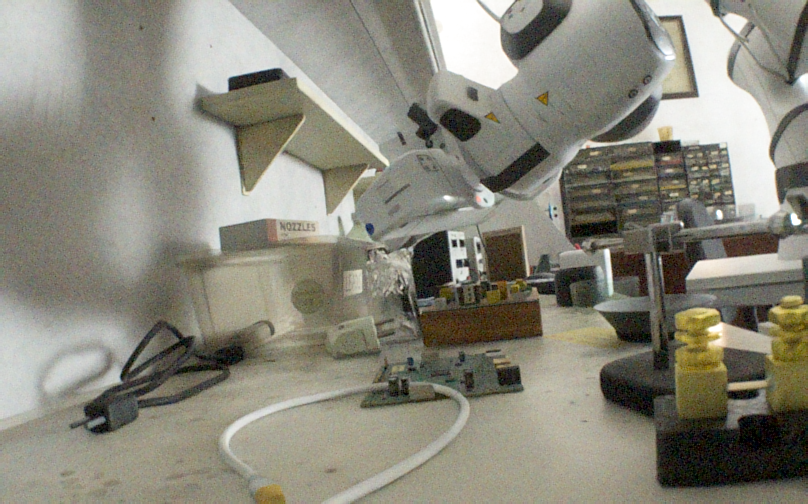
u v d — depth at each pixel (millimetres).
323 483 195
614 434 208
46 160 401
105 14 484
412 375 376
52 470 216
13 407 336
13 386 340
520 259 1406
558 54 366
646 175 2724
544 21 391
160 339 551
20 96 369
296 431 270
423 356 427
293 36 998
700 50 2669
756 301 563
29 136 381
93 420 275
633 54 339
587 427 223
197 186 667
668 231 237
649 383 223
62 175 421
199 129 682
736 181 2651
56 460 231
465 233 1939
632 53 339
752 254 1765
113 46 500
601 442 202
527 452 204
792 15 573
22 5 362
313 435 260
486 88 436
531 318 491
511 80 408
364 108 1557
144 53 558
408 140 1969
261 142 798
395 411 292
